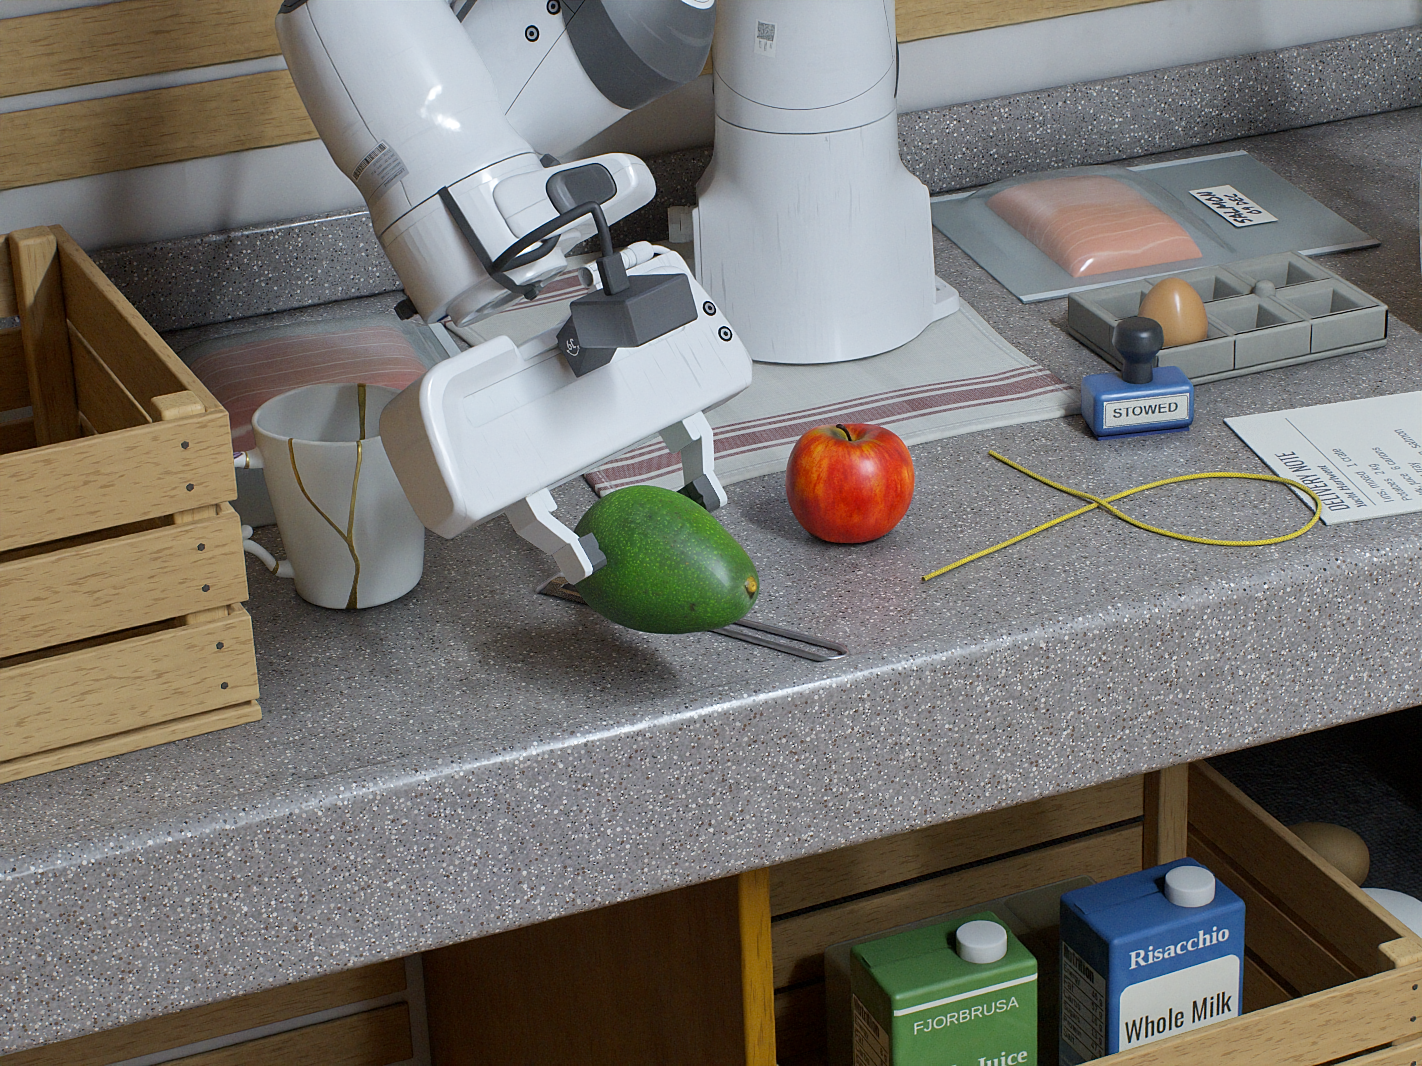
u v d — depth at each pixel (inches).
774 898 83.88
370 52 63.85
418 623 69.65
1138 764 68.02
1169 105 93.19
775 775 64.74
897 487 71.29
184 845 60.44
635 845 64.14
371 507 68.98
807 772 65.00
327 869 61.76
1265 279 83.28
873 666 64.83
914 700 65.30
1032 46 91.47
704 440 66.16
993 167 91.82
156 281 83.97
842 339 80.67
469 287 63.85
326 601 70.21
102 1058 92.50
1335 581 68.12
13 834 62.54
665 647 68.25
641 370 65.53
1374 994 77.31
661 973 73.73
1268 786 98.29
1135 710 67.45
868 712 65.00
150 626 69.32
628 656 67.96
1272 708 68.78
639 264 67.18
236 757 64.84
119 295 69.00
